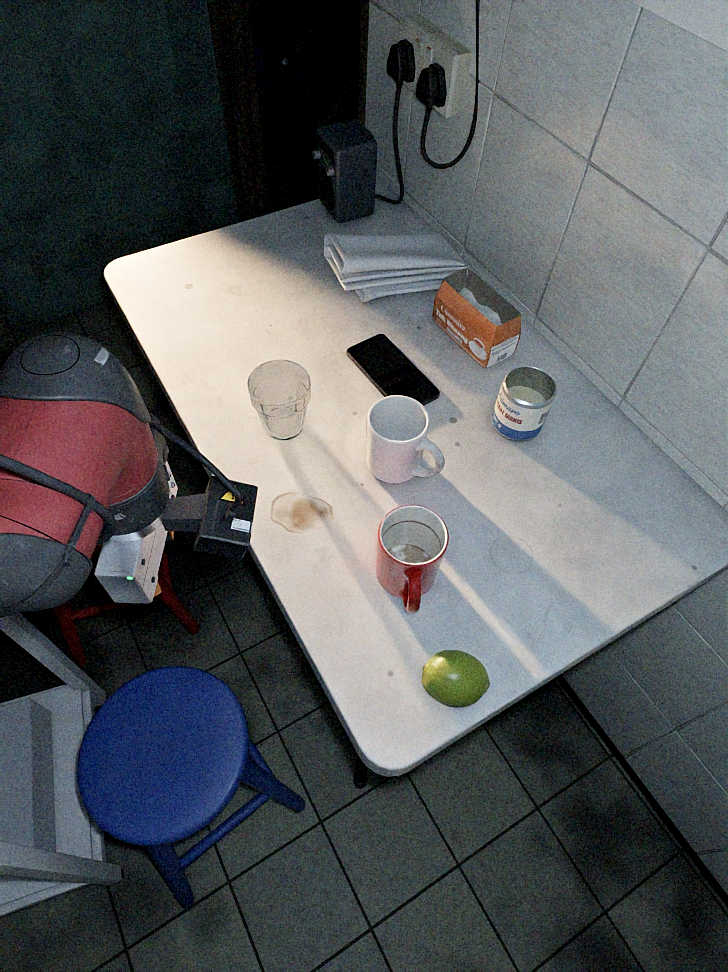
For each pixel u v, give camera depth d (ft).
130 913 3.917
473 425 3.022
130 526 1.776
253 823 4.201
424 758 2.231
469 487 2.821
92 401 1.391
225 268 3.614
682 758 3.870
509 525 2.717
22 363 1.379
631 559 2.643
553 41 2.604
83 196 6.014
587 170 2.709
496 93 2.997
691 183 2.330
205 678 3.290
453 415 3.054
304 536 2.656
